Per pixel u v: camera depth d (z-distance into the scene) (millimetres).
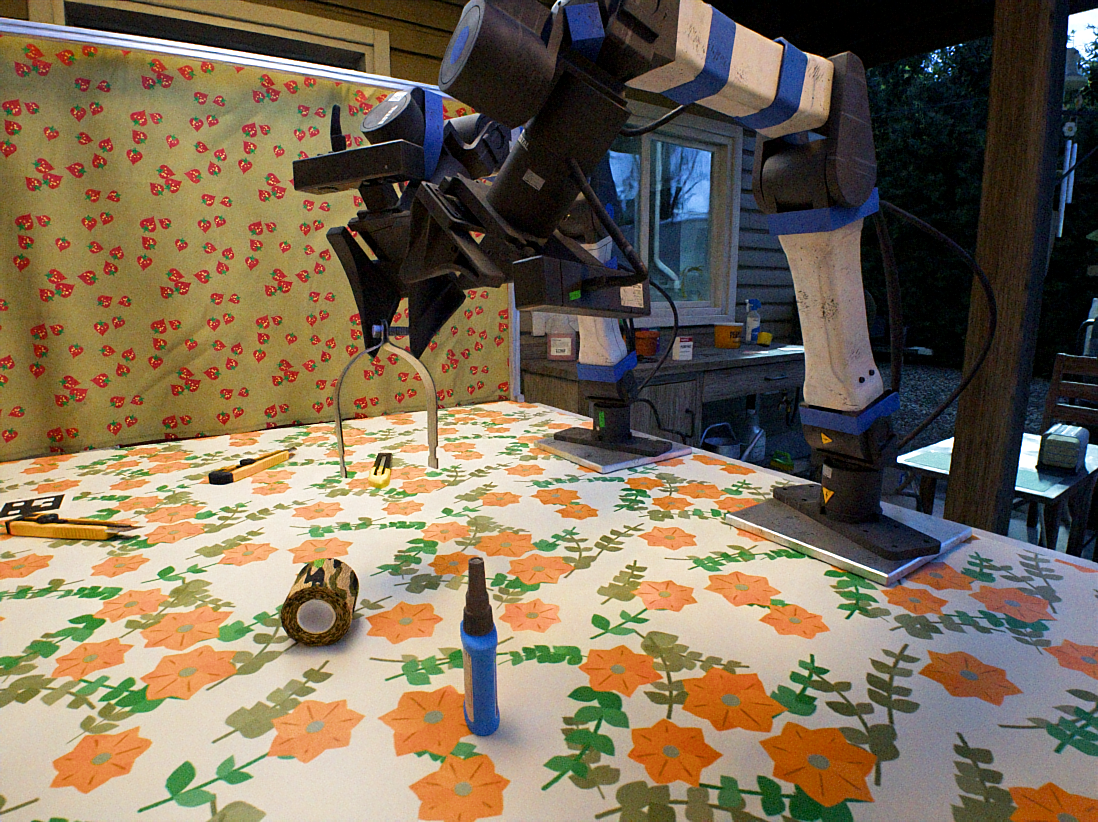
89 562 584
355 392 1265
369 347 567
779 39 466
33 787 308
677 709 383
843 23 3335
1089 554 2557
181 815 297
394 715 377
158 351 1056
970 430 1641
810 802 307
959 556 596
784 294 3776
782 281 3740
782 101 468
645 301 439
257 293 1138
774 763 335
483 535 662
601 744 353
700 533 665
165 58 983
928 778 319
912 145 9121
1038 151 1431
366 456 977
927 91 9209
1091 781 309
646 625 482
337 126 503
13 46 867
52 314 951
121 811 297
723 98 456
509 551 622
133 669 417
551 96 381
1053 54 1393
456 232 414
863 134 500
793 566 582
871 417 592
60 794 305
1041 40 1390
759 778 325
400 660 436
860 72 486
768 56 455
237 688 400
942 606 501
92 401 1006
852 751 342
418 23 2228
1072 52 1673
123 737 350
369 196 526
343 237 534
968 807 298
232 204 1087
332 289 1207
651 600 522
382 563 593
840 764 333
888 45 3525
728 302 3470
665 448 950
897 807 301
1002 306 1542
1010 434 1572
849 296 560
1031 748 336
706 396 2603
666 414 2480
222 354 1100
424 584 551
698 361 2572
